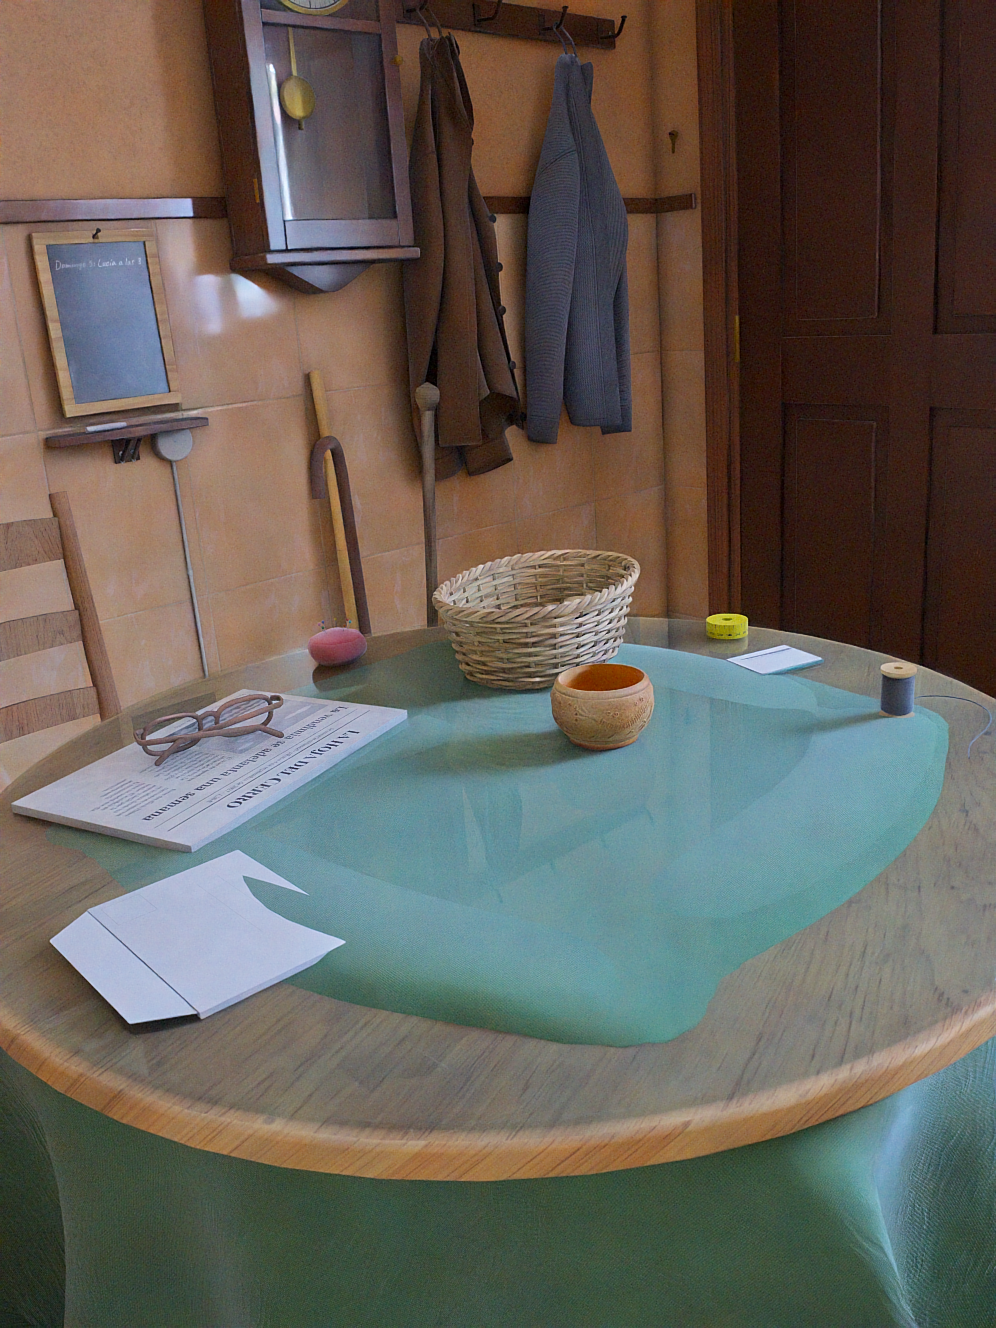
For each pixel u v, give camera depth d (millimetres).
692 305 2543
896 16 2014
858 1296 537
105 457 1809
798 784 837
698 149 2418
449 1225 631
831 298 2281
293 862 776
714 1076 545
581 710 912
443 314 2044
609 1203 565
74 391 1731
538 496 2473
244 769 927
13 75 1598
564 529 2547
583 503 2572
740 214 2384
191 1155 692
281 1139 527
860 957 631
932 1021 571
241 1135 534
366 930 677
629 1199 560
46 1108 756
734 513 2610
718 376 2527
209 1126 540
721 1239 547
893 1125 662
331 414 2080
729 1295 552
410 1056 577
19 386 1696
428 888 734
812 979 615
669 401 2668
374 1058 577
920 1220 827
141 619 1906
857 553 2395
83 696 1635
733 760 903
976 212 2011
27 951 700
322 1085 559
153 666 1937
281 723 1027
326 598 2151
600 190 2211
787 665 1091
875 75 2081
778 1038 568
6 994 655
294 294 1980
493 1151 510
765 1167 538
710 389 2554
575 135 2190
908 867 723
